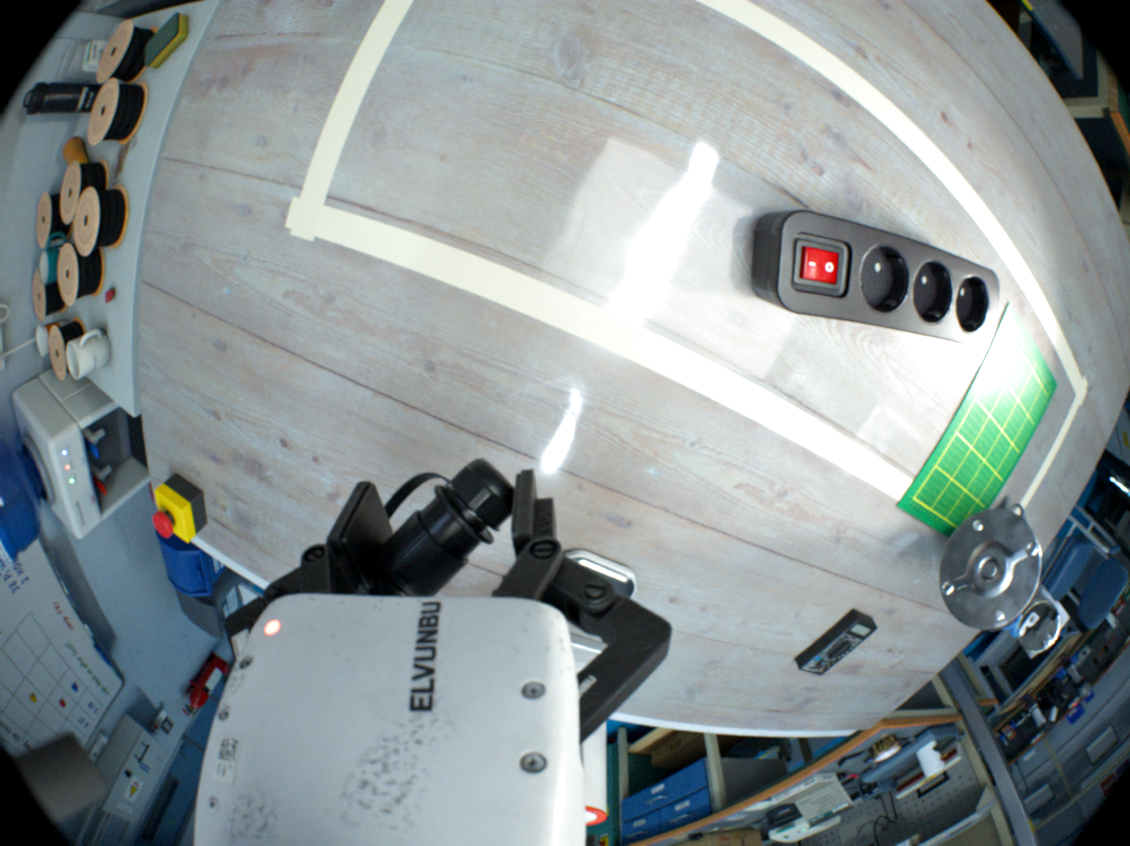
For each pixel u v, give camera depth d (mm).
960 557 318
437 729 72
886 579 477
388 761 63
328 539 139
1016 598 241
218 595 1367
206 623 1339
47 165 245
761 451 400
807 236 267
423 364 377
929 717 855
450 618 102
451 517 164
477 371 379
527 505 151
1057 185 218
